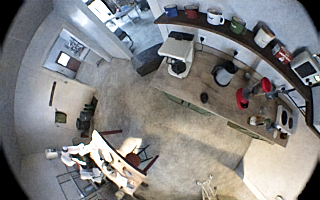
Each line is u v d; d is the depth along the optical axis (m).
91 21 0.697
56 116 1.067
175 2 0.357
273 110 0.382
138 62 1.662
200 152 1.308
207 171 1.137
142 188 1.335
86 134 2.034
